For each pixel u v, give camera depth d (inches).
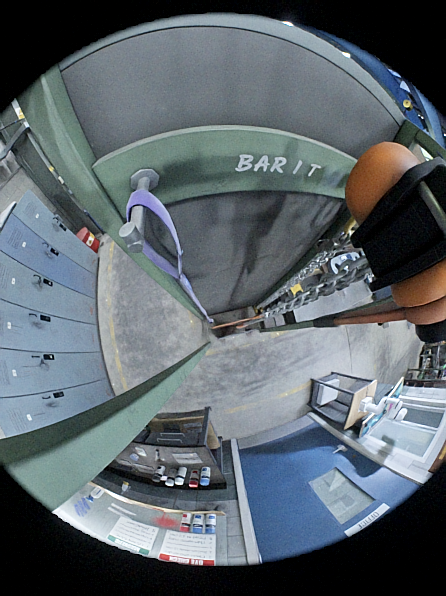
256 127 4.33
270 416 56.06
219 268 23.27
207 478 16.21
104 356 63.12
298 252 23.69
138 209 4.89
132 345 66.10
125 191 6.09
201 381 62.40
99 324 68.18
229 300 47.99
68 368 33.05
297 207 12.51
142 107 2.10
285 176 7.47
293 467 19.63
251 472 23.26
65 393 24.44
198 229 13.51
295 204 12.05
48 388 17.39
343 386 58.16
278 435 45.37
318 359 64.57
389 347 62.15
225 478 21.42
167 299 73.13
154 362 64.26
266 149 5.40
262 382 62.24
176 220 11.56
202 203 10.48
